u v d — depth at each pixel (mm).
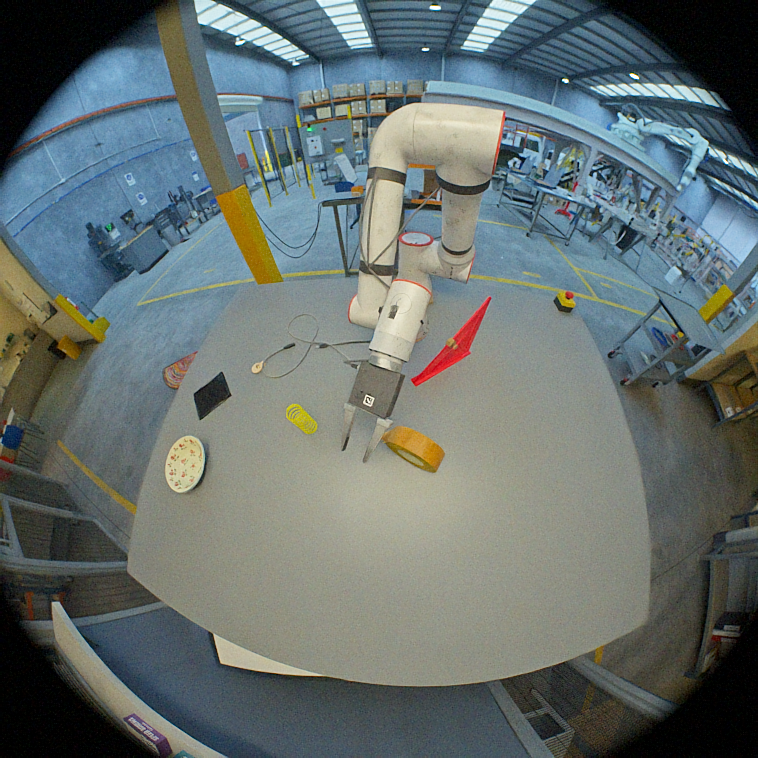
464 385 608
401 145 257
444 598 343
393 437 440
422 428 550
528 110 2505
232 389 630
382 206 339
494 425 543
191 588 322
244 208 966
